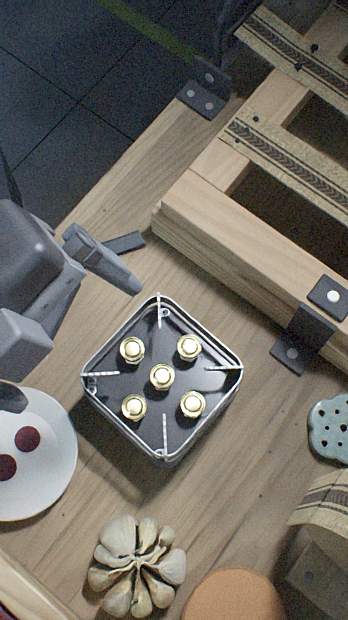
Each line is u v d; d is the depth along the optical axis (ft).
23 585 1.874
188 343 2.006
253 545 2.066
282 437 2.172
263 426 2.183
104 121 5.596
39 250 1.143
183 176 2.183
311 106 2.573
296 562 2.022
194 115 2.556
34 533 2.073
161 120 2.548
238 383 1.986
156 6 5.978
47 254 1.156
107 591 2.022
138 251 2.376
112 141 5.536
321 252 2.380
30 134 5.552
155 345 2.079
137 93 5.686
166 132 2.532
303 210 2.432
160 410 2.015
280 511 2.099
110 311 2.304
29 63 5.776
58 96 5.671
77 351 2.258
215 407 1.908
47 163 5.466
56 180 5.417
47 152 5.499
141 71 5.757
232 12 2.284
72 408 2.197
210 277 2.346
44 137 5.544
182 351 2.004
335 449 2.107
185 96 2.560
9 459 2.103
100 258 1.314
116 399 2.024
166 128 2.537
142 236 2.395
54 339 2.271
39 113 5.617
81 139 5.540
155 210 2.246
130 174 2.474
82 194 5.379
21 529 2.077
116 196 2.444
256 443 2.165
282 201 2.443
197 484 2.123
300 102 2.292
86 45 5.839
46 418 2.160
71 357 2.252
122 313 2.302
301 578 1.995
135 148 2.509
